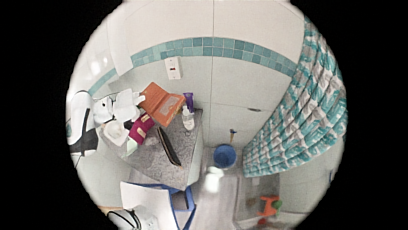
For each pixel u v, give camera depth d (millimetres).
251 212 513
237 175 913
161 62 368
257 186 778
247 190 765
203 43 285
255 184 804
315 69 94
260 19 134
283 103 389
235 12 143
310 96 167
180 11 152
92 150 52
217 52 313
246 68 346
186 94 456
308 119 182
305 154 167
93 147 58
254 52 273
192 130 494
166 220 155
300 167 466
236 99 505
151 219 125
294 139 261
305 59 138
